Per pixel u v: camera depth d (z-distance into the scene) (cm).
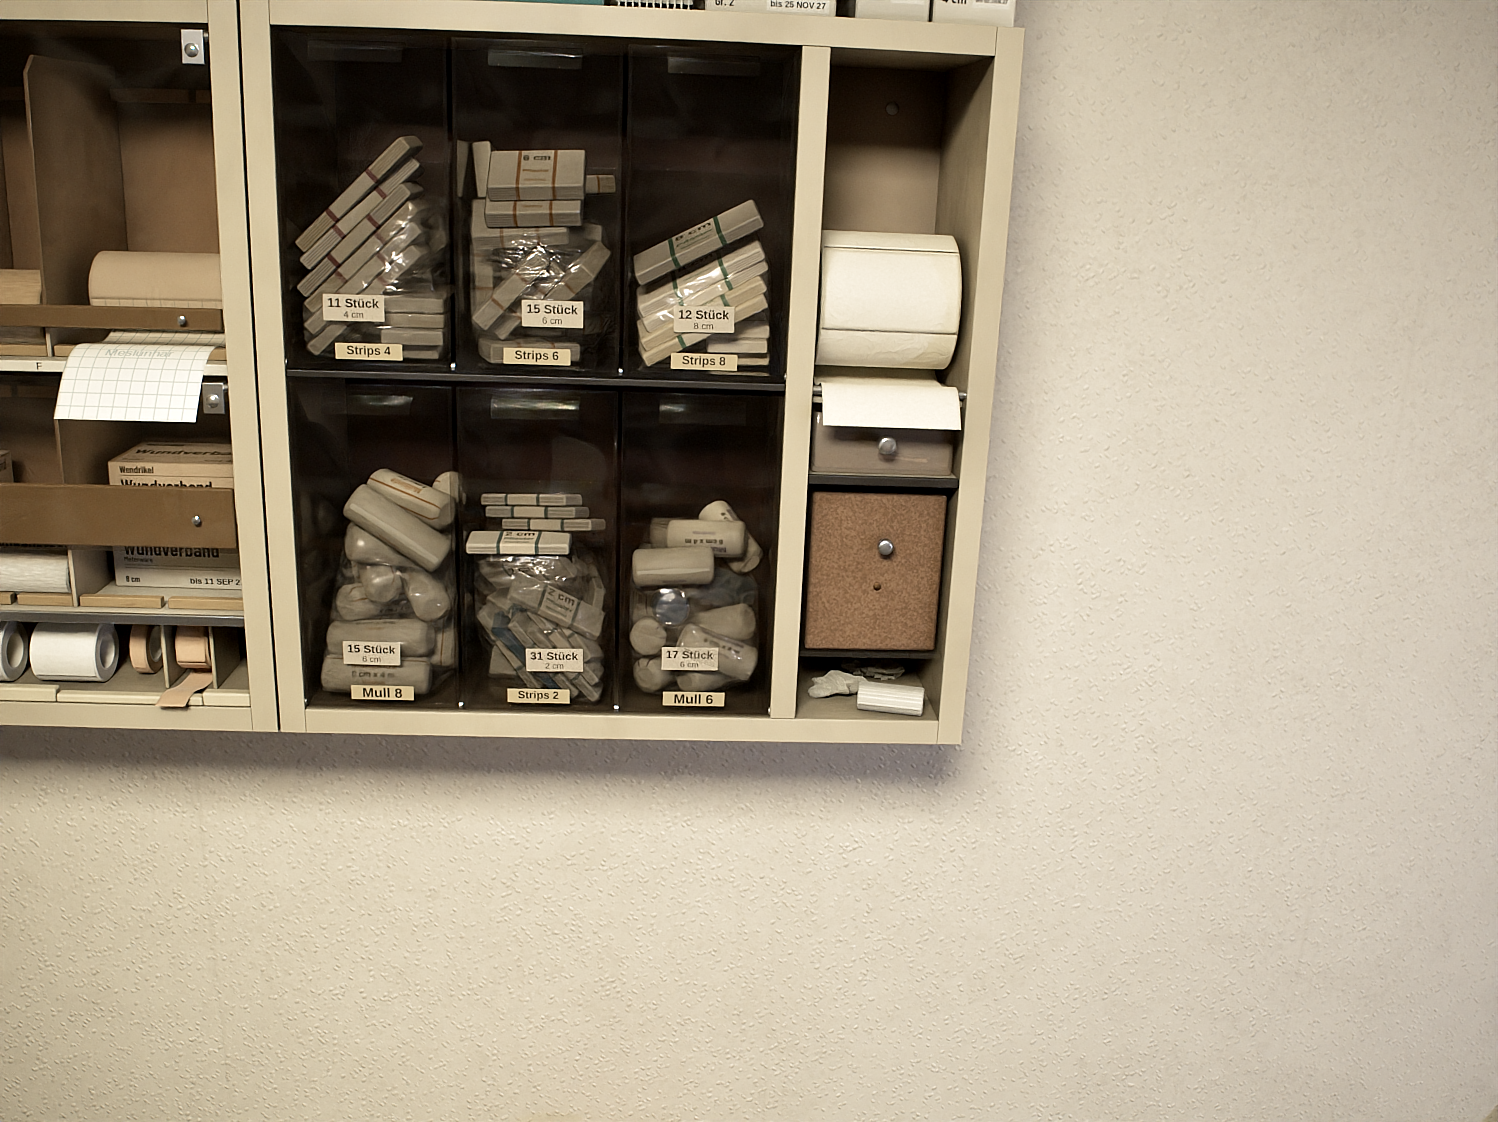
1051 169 108.0
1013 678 120.9
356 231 90.4
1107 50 105.5
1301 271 111.6
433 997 127.2
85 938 123.4
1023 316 111.4
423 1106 130.8
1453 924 131.6
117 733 117.7
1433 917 131.2
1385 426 115.9
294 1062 128.6
